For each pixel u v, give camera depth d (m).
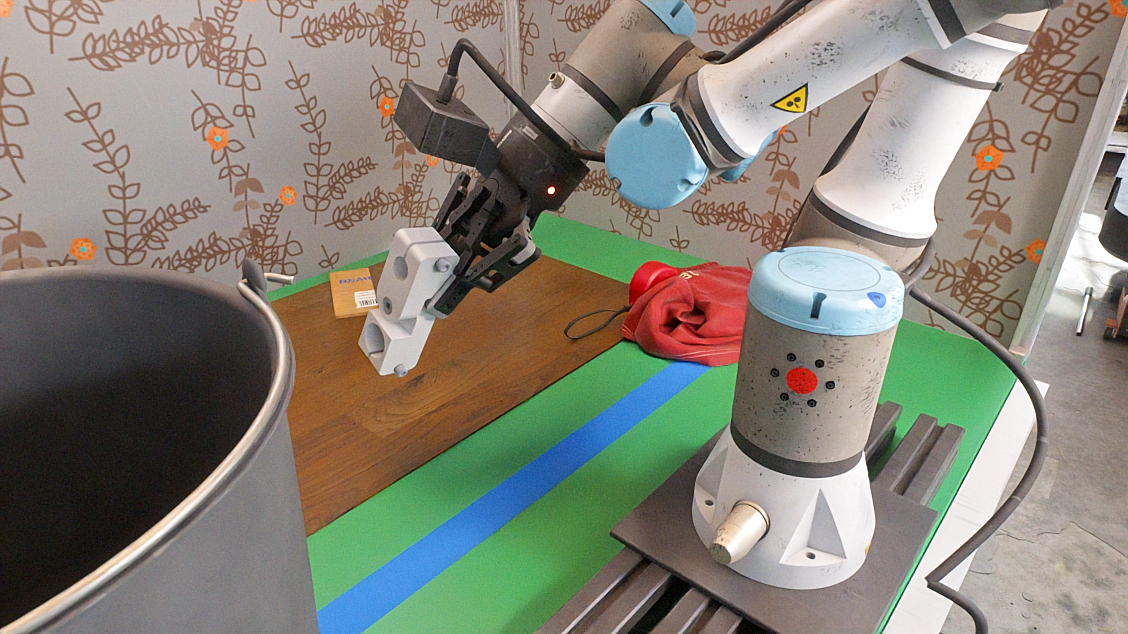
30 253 0.748
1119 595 1.445
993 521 0.457
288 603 0.305
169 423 0.420
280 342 0.294
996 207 0.790
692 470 0.573
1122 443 1.890
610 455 0.663
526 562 0.547
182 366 0.398
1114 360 2.273
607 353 0.829
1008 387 0.765
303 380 0.772
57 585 0.449
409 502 0.607
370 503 0.605
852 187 0.481
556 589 0.524
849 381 0.409
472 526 0.581
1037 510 1.665
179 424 0.419
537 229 1.194
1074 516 1.647
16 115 0.701
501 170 0.536
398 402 0.735
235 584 0.256
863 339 0.396
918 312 0.892
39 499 0.425
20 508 0.421
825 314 0.390
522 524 0.583
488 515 0.592
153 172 0.816
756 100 0.400
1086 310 2.548
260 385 0.360
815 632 0.437
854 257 0.440
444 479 0.633
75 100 0.735
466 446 0.675
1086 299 2.623
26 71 0.696
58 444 0.417
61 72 0.718
